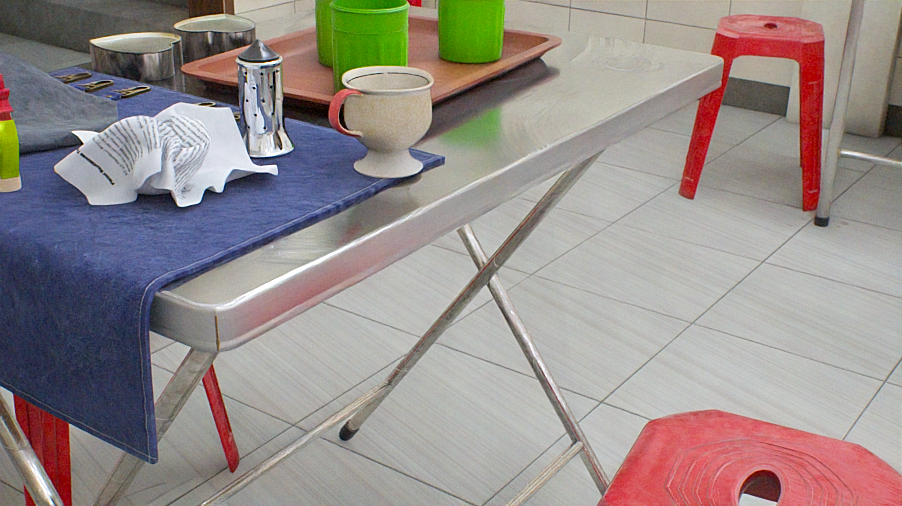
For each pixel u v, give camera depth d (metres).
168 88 1.252
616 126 1.210
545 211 1.551
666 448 1.158
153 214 0.904
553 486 1.850
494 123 1.159
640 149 3.450
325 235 0.882
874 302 2.507
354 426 1.922
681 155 3.405
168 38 1.345
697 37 3.887
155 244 0.850
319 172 1.003
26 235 0.860
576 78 1.327
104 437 0.859
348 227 0.897
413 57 1.386
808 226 2.906
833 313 2.452
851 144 3.535
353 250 0.869
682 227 2.882
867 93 3.558
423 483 1.853
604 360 2.238
